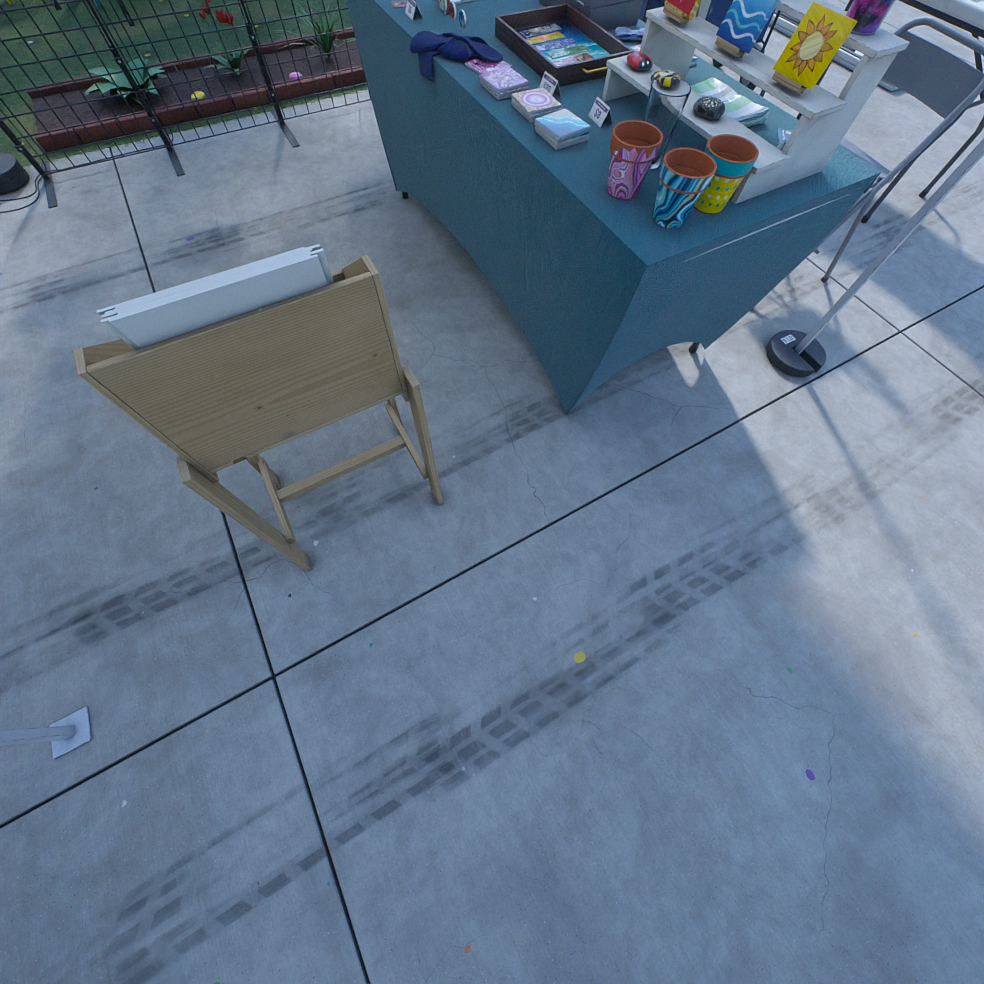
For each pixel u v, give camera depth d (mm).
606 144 1098
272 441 866
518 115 1147
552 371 1536
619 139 894
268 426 829
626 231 944
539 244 1222
